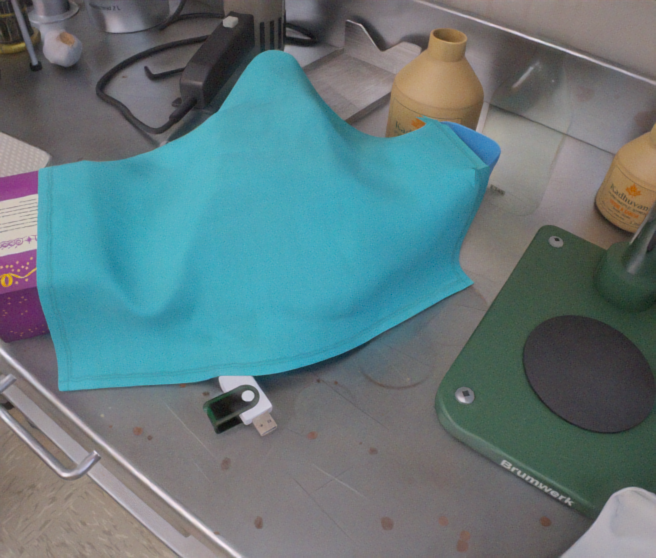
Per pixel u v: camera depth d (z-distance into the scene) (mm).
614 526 315
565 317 425
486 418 366
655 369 398
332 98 658
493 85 657
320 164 380
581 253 479
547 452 350
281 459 357
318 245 379
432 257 443
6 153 545
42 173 375
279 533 325
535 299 440
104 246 365
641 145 487
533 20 599
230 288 376
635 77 551
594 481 337
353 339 409
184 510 331
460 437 366
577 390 380
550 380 385
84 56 719
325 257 380
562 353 401
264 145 396
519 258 493
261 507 335
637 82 552
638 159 486
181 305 376
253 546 319
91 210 372
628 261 423
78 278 351
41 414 1015
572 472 341
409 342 425
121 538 1103
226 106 527
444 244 439
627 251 424
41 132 593
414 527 331
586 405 372
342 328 398
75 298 359
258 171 374
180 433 365
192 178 405
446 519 335
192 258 368
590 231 524
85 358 386
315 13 743
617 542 308
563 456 349
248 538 322
